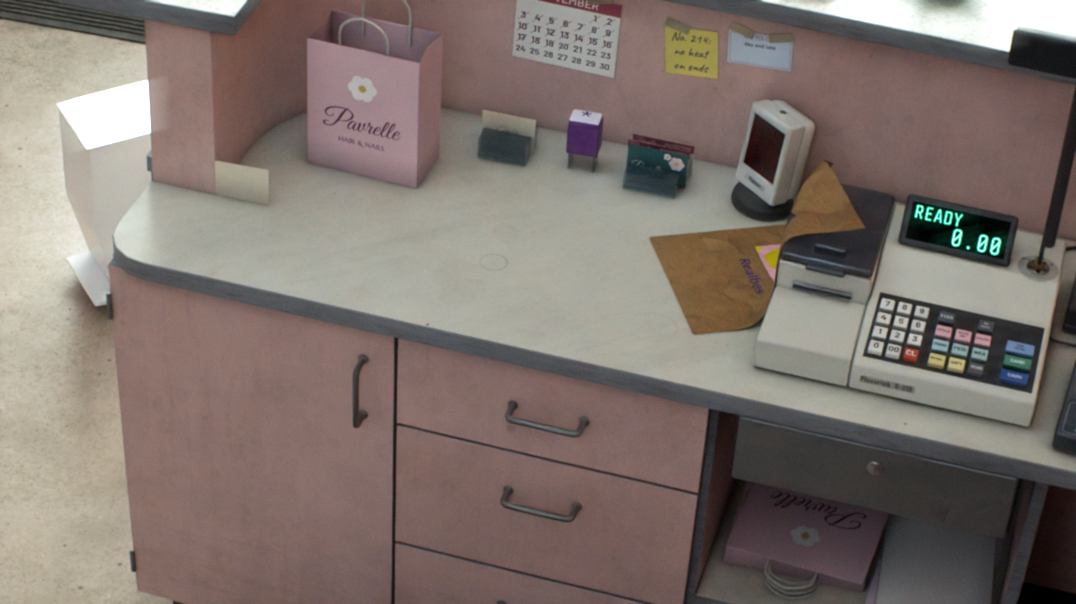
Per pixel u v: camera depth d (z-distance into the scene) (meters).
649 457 2.951
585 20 3.151
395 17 3.232
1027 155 3.074
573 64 3.200
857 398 2.831
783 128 3.050
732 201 3.149
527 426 2.934
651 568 3.068
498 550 3.131
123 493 3.729
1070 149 2.863
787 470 2.877
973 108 3.055
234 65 3.064
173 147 3.080
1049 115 3.026
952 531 3.203
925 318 2.857
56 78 4.729
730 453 3.143
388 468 3.098
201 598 3.375
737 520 3.177
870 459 2.828
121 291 3.048
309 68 3.082
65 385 3.939
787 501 3.214
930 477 2.818
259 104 3.190
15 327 4.059
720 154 3.220
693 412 2.885
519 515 3.080
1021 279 2.905
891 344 2.822
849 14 2.994
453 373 2.962
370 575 3.236
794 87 3.119
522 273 3.000
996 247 2.916
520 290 2.971
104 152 3.887
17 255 4.231
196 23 2.930
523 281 2.987
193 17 2.925
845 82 3.091
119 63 4.786
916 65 3.042
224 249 3.008
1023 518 2.944
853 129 3.132
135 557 3.364
